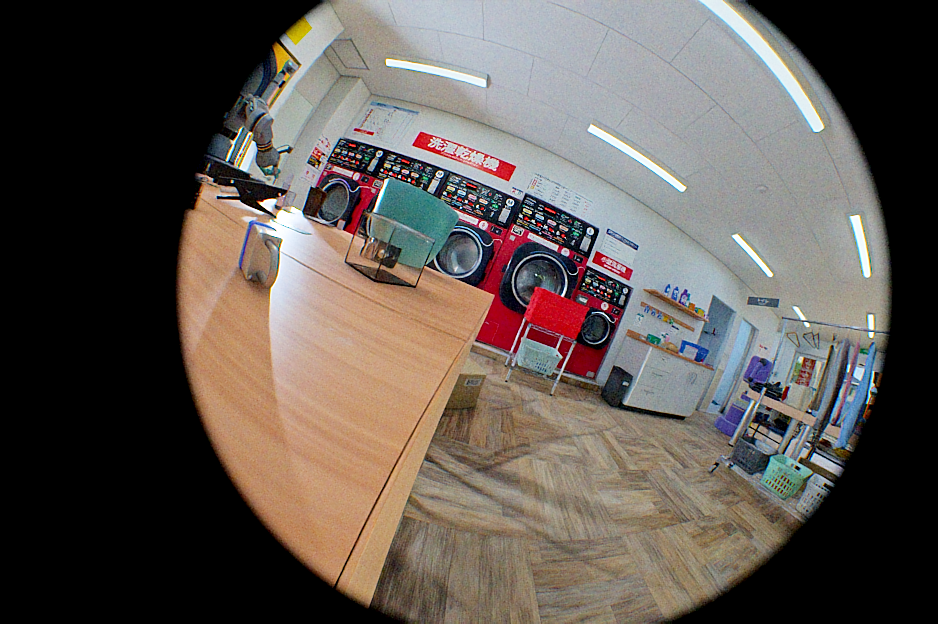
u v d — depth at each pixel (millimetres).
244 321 60
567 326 1869
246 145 725
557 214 2330
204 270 56
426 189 2085
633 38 771
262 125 276
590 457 1125
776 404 1432
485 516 551
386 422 71
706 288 2804
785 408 1316
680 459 1309
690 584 307
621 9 619
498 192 2214
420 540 373
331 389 68
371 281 264
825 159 636
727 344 2978
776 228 1525
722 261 2813
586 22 771
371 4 671
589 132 1782
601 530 595
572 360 2465
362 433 59
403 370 114
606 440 1383
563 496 761
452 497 582
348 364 90
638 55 870
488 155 2203
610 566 424
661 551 485
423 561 312
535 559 426
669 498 839
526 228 2284
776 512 610
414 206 547
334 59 1214
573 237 2373
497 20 879
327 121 1544
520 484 768
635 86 1111
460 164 2166
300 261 181
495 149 2216
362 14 744
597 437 1393
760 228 1694
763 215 1514
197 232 70
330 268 221
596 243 2466
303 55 715
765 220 1549
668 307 2689
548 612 248
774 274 2212
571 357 2461
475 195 2176
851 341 1914
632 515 698
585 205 2417
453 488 624
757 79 587
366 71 1461
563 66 1165
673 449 1462
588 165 2304
